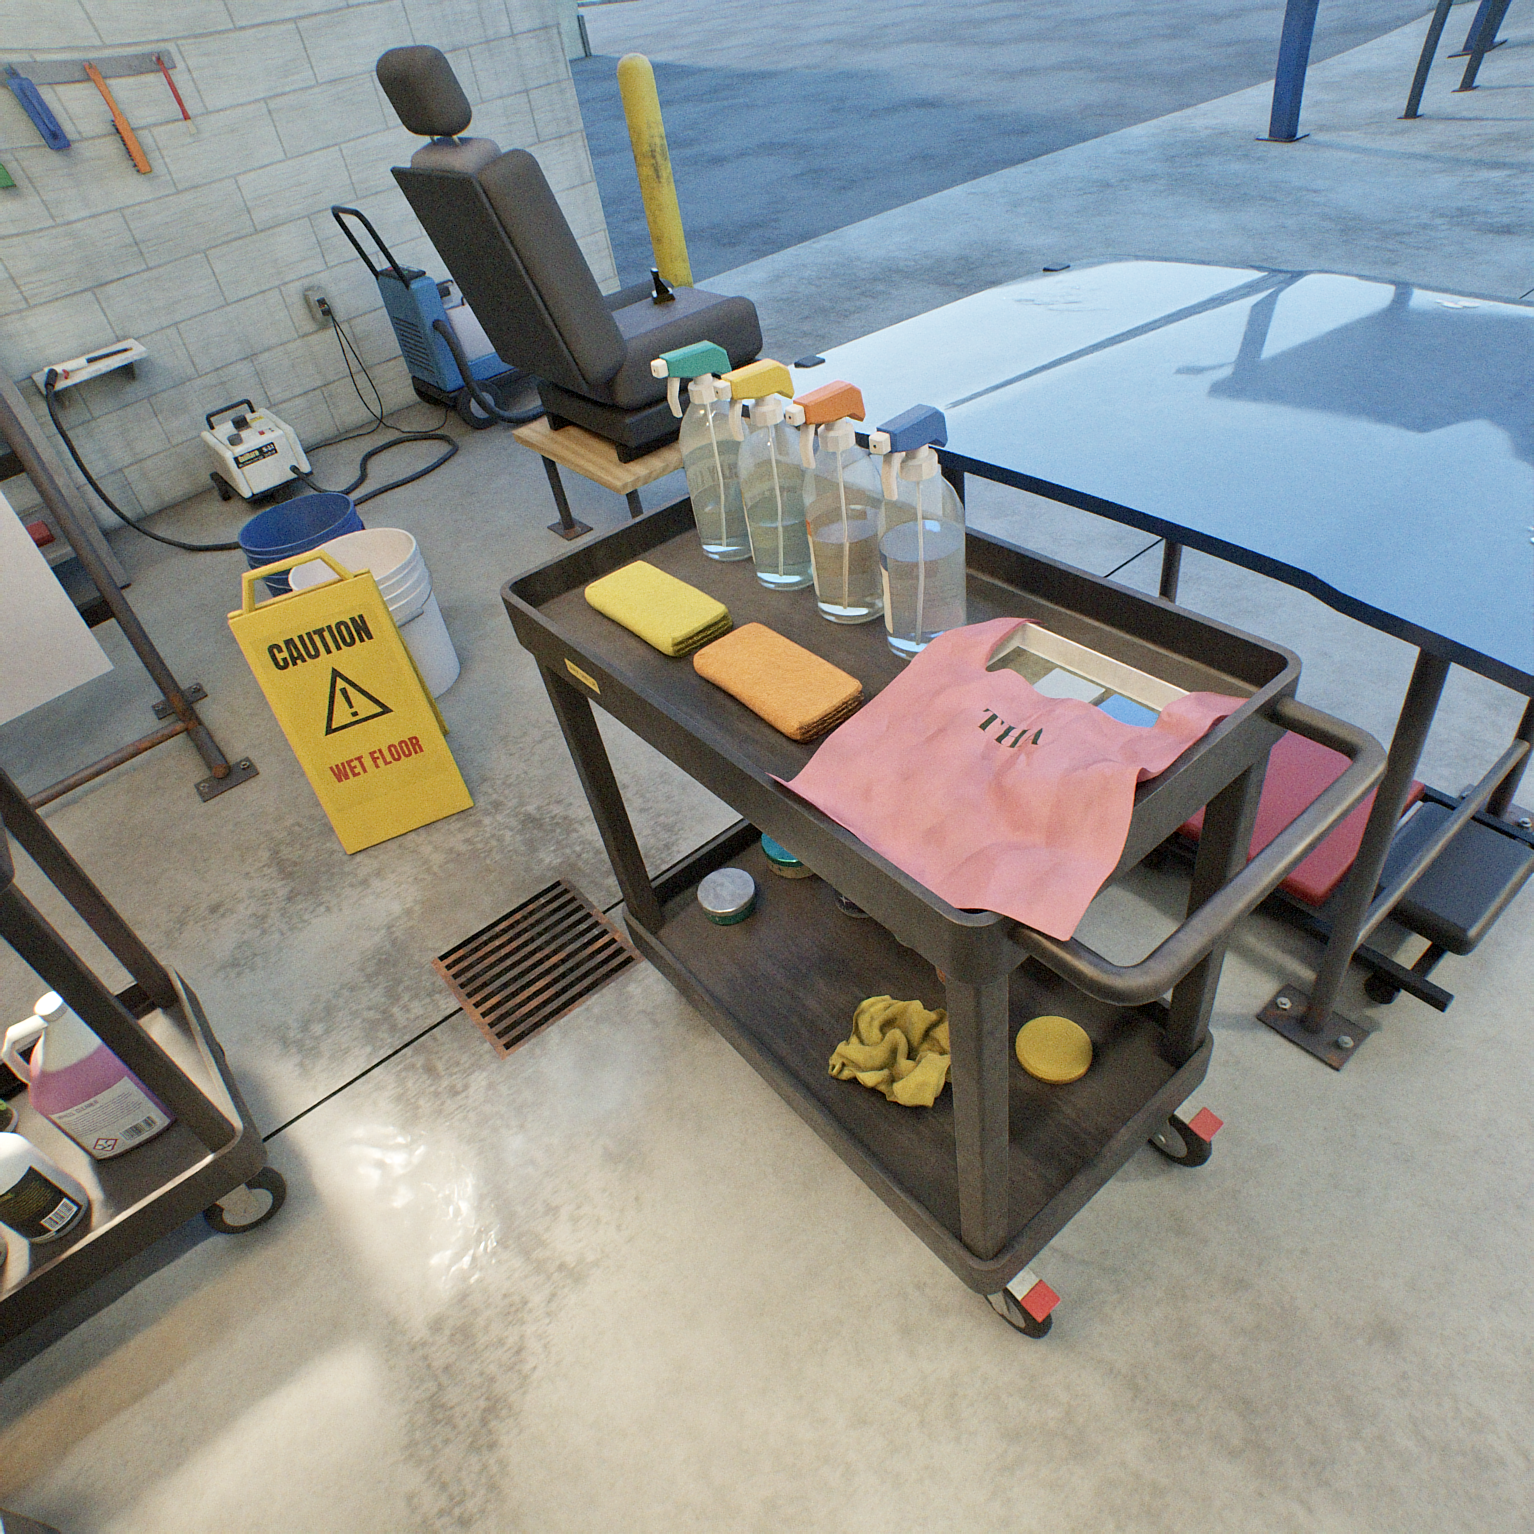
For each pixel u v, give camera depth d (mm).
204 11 3286
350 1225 1554
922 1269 1390
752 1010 1520
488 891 2060
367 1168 1626
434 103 2142
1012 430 1297
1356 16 8724
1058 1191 1255
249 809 2378
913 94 8524
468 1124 1662
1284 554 1001
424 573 2521
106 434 3643
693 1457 1251
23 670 2235
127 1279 1527
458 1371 1368
